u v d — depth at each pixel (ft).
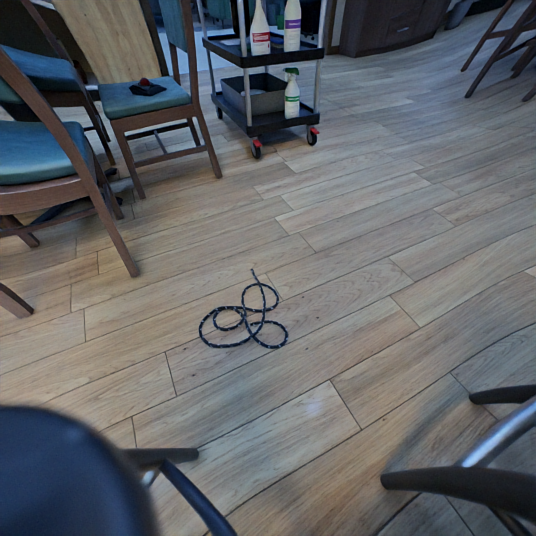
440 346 2.883
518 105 7.254
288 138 6.498
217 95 7.065
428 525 2.020
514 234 4.032
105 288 3.565
